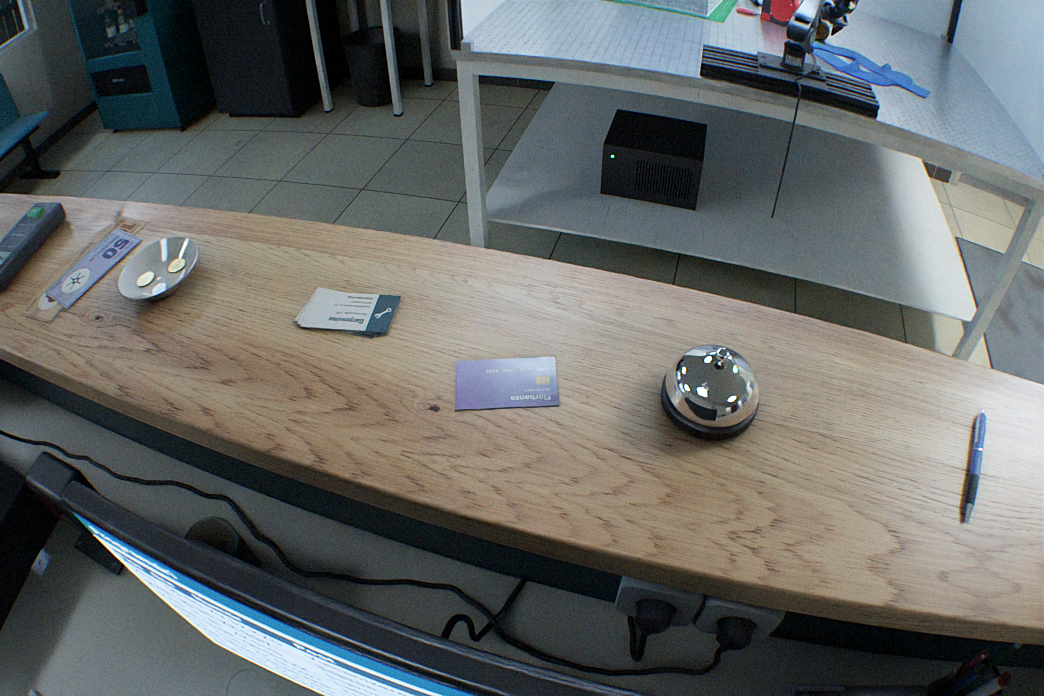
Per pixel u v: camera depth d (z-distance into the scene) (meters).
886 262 2.012
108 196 2.897
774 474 0.502
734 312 0.622
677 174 2.085
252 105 3.170
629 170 2.129
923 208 2.252
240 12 2.713
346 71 3.540
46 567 0.782
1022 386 0.552
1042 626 0.384
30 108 3.178
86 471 0.901
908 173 2.429
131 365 0.594
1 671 0.656
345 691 0.503
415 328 0.614
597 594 0.774
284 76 2.975
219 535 0.780
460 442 0.531
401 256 0.684
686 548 0.465
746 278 2.300
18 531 0.748
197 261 0.698
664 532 0.474
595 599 0.782
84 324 0.639
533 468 0.514
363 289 0.652
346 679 0.442
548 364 0.581
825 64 1.666
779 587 0.440
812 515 0.476
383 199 2.657
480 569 0.812
